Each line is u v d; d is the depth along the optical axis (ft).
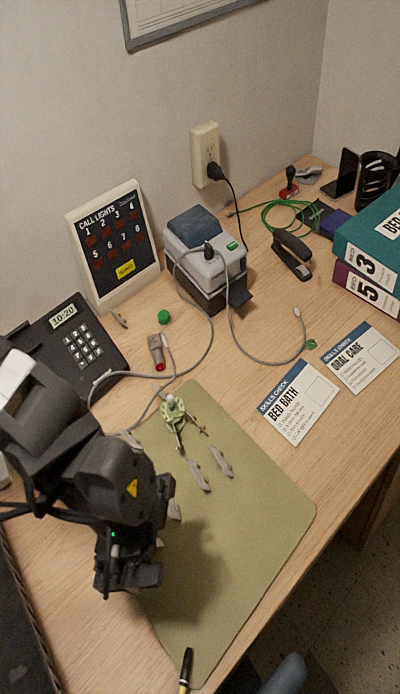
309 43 3.858
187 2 2.854
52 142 2.643
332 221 3.620
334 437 2.392
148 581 1.508
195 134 3.281
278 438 2.415
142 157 3.147
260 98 3.728
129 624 1.891
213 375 2.735
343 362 2.710
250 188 4.164
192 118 3.310
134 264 3.201
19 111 2.438
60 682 1.777
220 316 3.068
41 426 1.276
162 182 3.377
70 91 2.586
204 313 3.080
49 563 2.081
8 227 2.682
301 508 2.140
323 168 4.285
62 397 1.343
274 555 2.010
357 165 3.817
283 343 2.860
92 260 2.987
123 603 1.945
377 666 3.761
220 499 2.201
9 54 2.284
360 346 2.782
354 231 3.016
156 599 1.931
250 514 2.140
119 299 3.207
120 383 2.751
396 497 4.288
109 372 2.712
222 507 2.174
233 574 1.972
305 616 4.041
